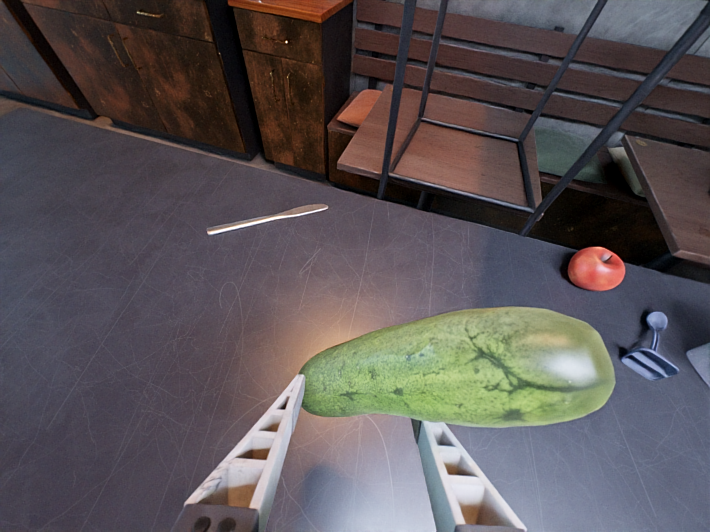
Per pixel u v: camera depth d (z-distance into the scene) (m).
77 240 0.469
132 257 0.457
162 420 0.328
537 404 0.088
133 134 2.105
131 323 0.393
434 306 0.442
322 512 0.291
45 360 0.357
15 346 0.365
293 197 0.566
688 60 1.242
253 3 1.218
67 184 0.544
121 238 0.477
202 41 1.418
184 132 1.921
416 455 0.325
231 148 1.900
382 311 0.430
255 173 0.601
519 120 1.083
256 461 0.105
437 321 0.116
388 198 1.864
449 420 0.107
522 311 0.101
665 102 1.357
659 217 0.819
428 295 0.453
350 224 0.533
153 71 1.635
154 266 0.449
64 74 1.934
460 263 0.496
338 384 0.142
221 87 1.579
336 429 0.335
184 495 0.291
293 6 1.211
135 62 1.626
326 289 0.446
